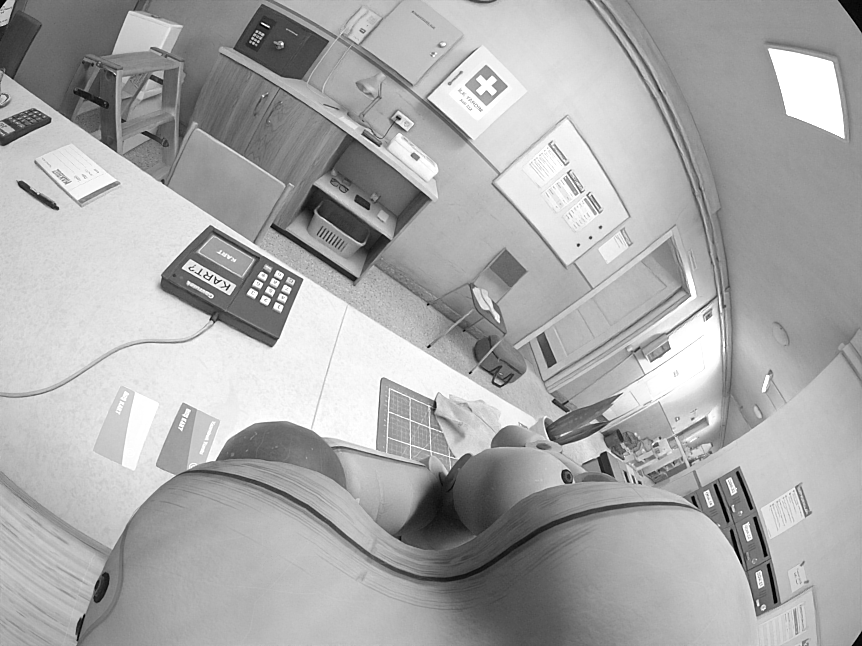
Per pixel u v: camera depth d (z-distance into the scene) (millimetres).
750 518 682
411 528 65
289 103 1125
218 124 1137
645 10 732
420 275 2362
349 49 1223
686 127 1310
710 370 3340
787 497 629
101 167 283
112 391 210
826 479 441
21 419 105
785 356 1514
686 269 2173
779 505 652
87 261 232
